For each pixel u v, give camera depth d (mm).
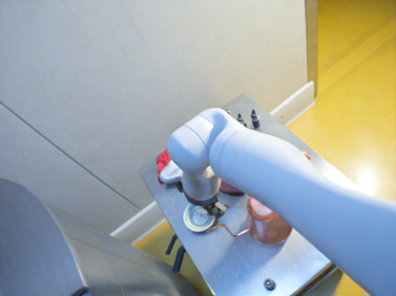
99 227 1293
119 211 1298
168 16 825
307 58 1326
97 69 813
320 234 194
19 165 865
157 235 1478
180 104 1083
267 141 278
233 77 1142
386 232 146
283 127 874
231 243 739
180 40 902
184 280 959
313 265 643
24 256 456
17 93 725
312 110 1567
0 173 843
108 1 706
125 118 985
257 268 683
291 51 1230
